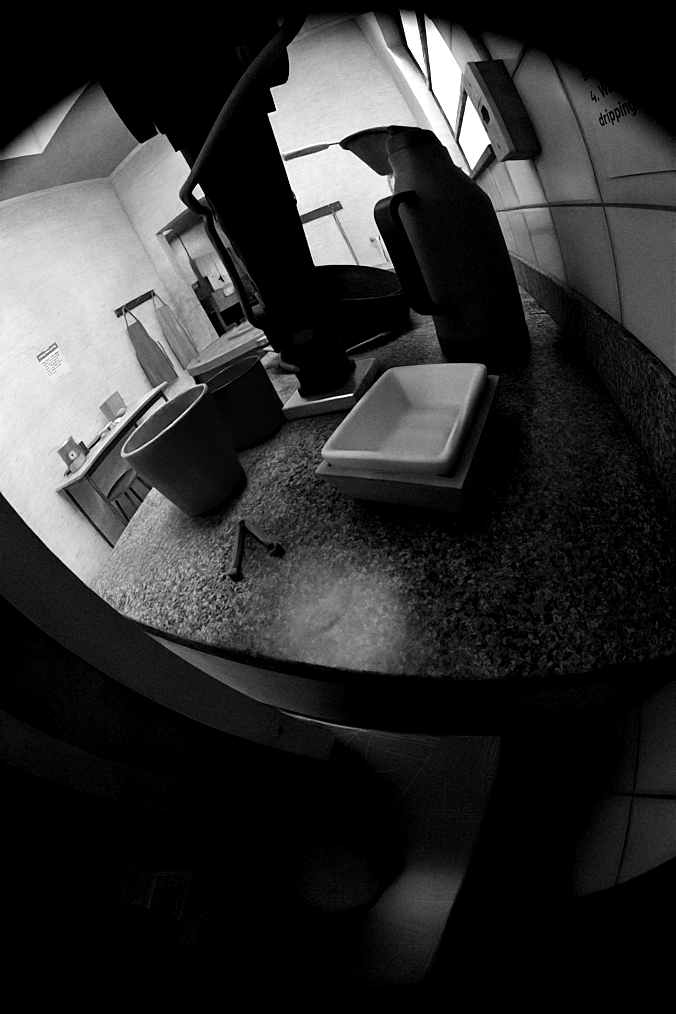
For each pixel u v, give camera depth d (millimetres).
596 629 127
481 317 296
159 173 1519
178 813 59
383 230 236
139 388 2430
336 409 359
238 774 92
